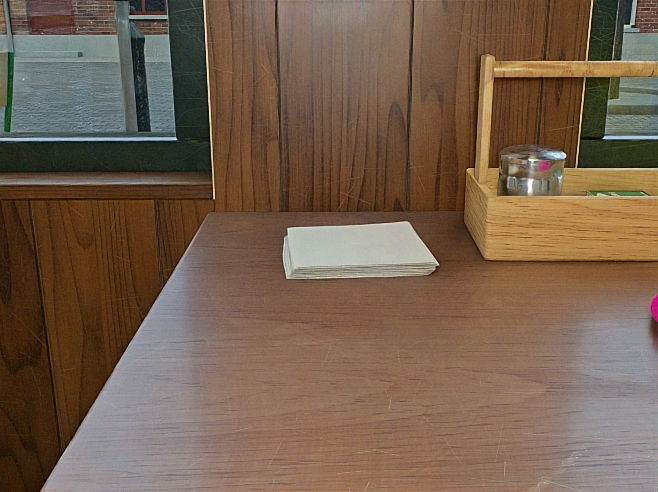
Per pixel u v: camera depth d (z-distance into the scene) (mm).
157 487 333
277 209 843
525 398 409
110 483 336
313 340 481
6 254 859
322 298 551
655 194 726
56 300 876
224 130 817
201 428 380
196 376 434
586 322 507
